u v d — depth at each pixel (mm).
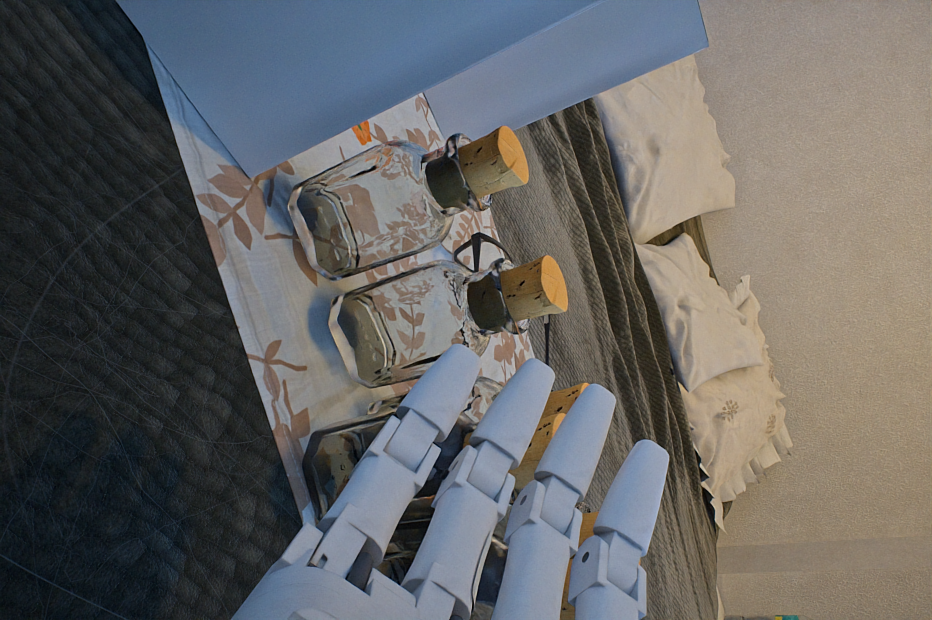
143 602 169
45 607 145
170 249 211
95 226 187
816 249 1651
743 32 1634
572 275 757
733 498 1444
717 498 1436
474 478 128
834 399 1698
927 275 1554
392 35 202
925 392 1602
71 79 193
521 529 127
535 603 109
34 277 165
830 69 1564
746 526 1867
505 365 467
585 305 782
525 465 201
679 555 911
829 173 1606
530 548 120
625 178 1316
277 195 269
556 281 249
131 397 183
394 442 121
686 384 1210
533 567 116
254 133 239
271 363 240
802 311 1694
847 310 1646
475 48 199
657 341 1239
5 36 176
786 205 1664
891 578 1576
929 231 1535
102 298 183
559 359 605
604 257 890
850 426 1693
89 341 175
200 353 211
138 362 188
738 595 1759
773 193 1672
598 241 890
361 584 88
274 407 235
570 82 422
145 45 224
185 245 217
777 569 1710
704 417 1345
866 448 1686
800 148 1625
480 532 115
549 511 132
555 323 624
